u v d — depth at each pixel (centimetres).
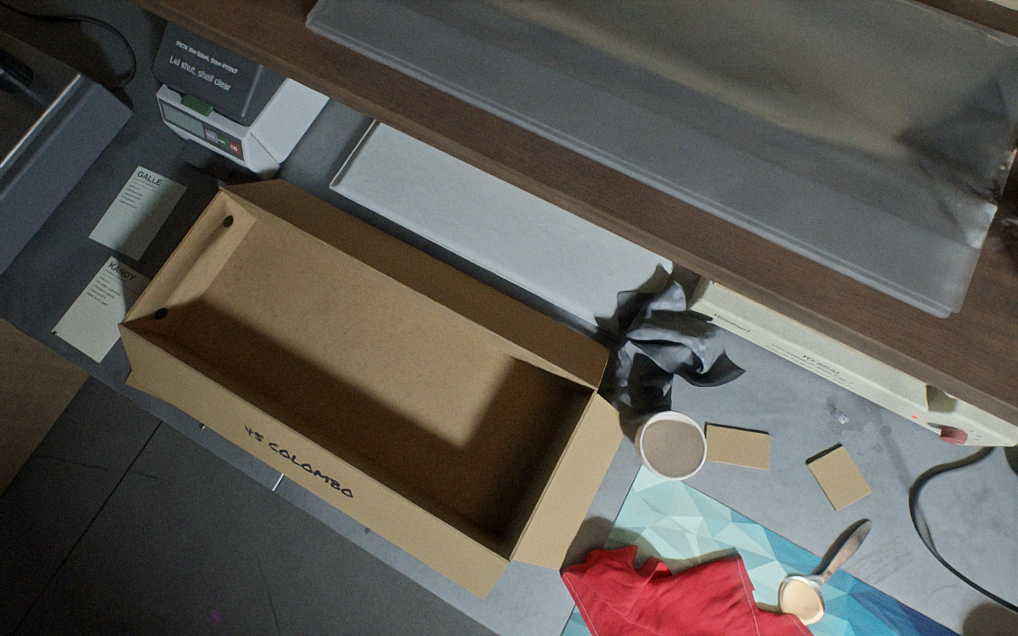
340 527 66.1
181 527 148.8
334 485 62.5
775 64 31.3
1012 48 31.0
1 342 129.4
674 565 63.3
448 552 59.4
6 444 144.2
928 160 29.3
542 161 30.3
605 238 72.8
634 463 66.7
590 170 30.0
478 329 63.7
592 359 65.1
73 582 146.1
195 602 143.5
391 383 70.2
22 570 147.5
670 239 28.7
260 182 74.2
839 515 64.1
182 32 68.7
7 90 71.0
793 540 63.6
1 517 151.5
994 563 62.1
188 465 153.2
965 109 30.0
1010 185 28.7
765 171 29.5
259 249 76.1
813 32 31.8
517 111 31.2
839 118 30.2
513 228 73.8
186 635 141.5
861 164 29.4
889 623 60.8
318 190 78.7
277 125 74.3
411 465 67.3
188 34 68.6
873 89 30.6
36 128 70.9
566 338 67.5
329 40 33.1
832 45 31.5
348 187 76.5
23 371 138.4
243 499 150.1
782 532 63.9
